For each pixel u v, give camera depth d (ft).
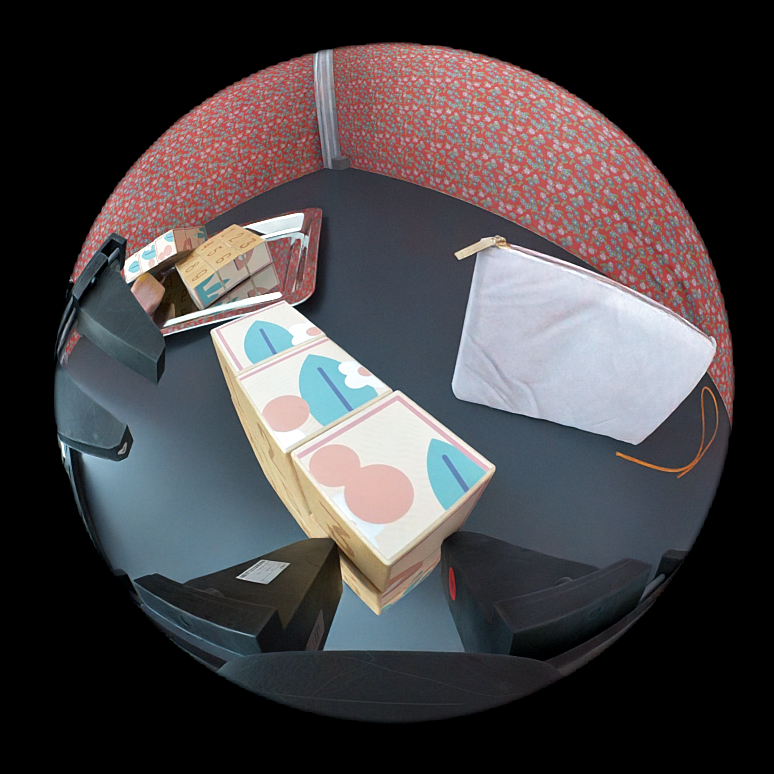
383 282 1.378
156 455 0.933
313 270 1.300
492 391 0.919
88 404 0.261
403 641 0.624
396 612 0.678
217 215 2.068
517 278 0.601
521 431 0.962
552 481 0.861
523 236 1.622
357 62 1.275
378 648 0.611
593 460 0.883
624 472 0.843
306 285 1.243
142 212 1.447
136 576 0.624
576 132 0.924
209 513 0.827
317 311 1.291
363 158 2.234
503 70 0.797
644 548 0.667
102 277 0.321
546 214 1.506
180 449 0.951
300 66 1.261
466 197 1.858
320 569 0.267
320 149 2.294
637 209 0.989
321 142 2.224
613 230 1.217
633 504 0.773
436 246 1.539
